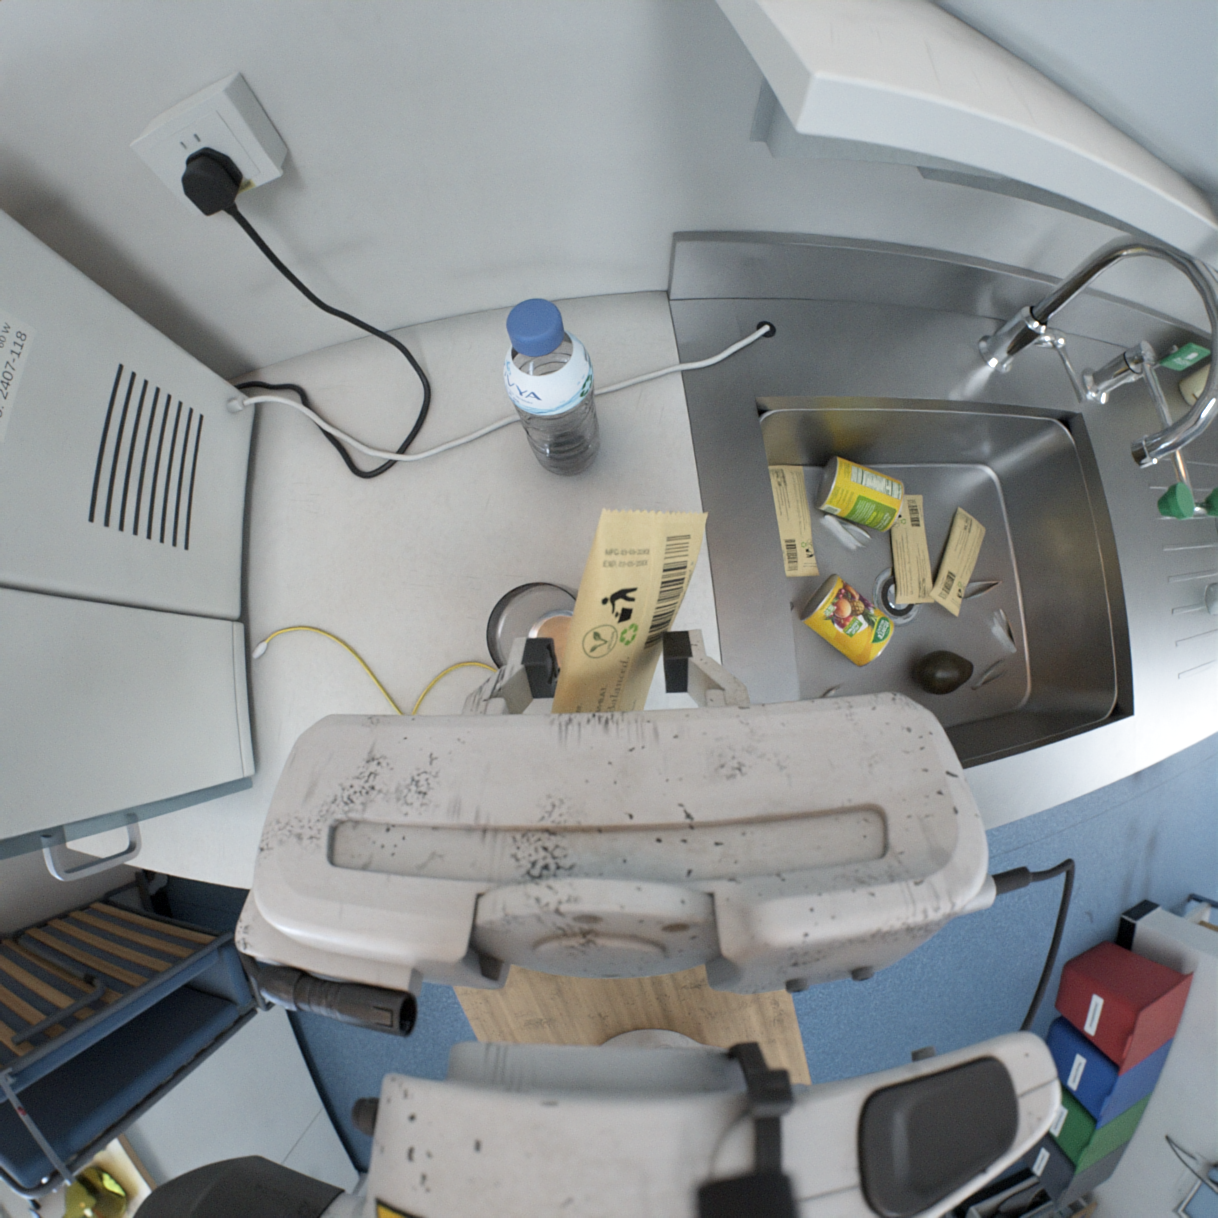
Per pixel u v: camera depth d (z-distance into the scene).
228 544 0.433
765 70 0.090
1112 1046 0.800
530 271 0.448
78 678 0.241
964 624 0.661
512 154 0.301
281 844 0.111
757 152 0.310
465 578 0.466
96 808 0.236
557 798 0.123
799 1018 1.193
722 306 0.492
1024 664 0.653
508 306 0.499
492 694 0.165
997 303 0.459
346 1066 1.184
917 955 1.203
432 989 1.221
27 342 0.176
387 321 0.484
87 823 0.444
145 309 0.336
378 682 0.455
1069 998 1.079
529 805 0.122
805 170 0.326
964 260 0.402
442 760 0.134
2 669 0.176
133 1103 0.442
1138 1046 0.719
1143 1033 0.725
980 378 0.481
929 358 0.484
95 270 0.258
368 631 0.463
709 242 0.405
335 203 0.308
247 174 0.223
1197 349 0.323
